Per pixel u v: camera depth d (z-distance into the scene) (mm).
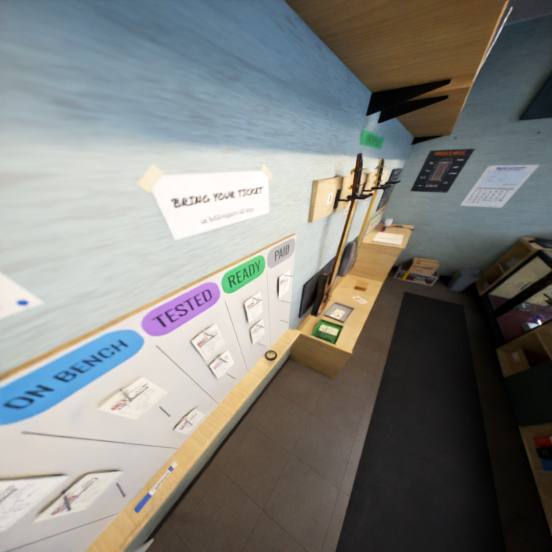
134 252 296
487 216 2222
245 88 323
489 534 921
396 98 695
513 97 1653
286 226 643
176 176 294
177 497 966
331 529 944
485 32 396
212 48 262
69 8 167
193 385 578
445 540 909
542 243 1929
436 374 1623
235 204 415
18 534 329
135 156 246
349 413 1383
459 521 956
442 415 1358
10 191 183
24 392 247
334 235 1171
